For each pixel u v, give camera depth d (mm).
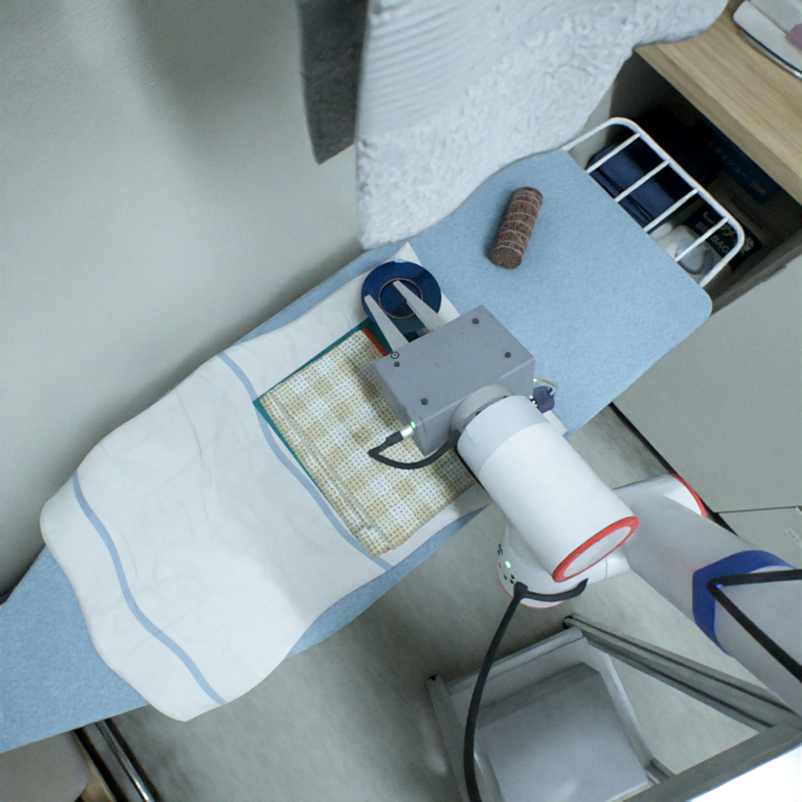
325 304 672
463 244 700
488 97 151
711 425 1164
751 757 580
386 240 184
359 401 629
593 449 1500
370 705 1327
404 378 482
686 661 863
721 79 726
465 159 166
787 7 684
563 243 705
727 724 1343
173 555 595
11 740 548
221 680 565
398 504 603
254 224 609
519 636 1376
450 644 1367
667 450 1373
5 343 506
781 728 608
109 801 1156
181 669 567
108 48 357
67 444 724
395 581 600
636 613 1399
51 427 667
